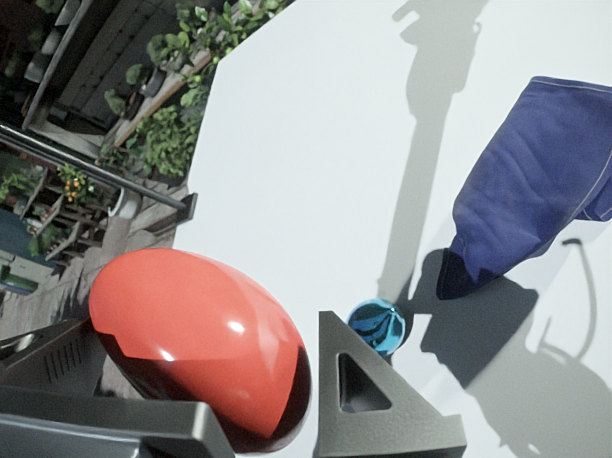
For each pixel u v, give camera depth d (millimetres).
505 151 364
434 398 362
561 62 375
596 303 288
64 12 1559
